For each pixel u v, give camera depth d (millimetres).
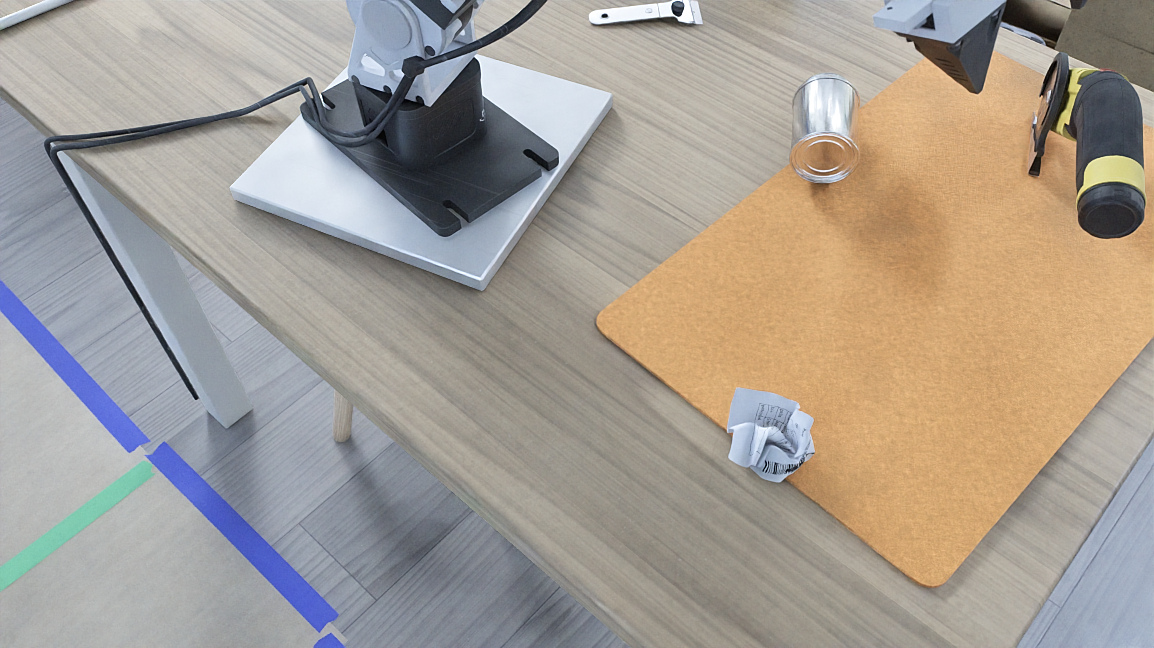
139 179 856
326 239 807
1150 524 1443
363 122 831
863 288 757
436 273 778
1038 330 729
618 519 647
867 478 657
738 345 727
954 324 734
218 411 1544
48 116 911
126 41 978
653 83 918
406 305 762
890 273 766
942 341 725
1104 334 725
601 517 648
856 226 797
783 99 900
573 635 1363
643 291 761
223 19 997
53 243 1844
